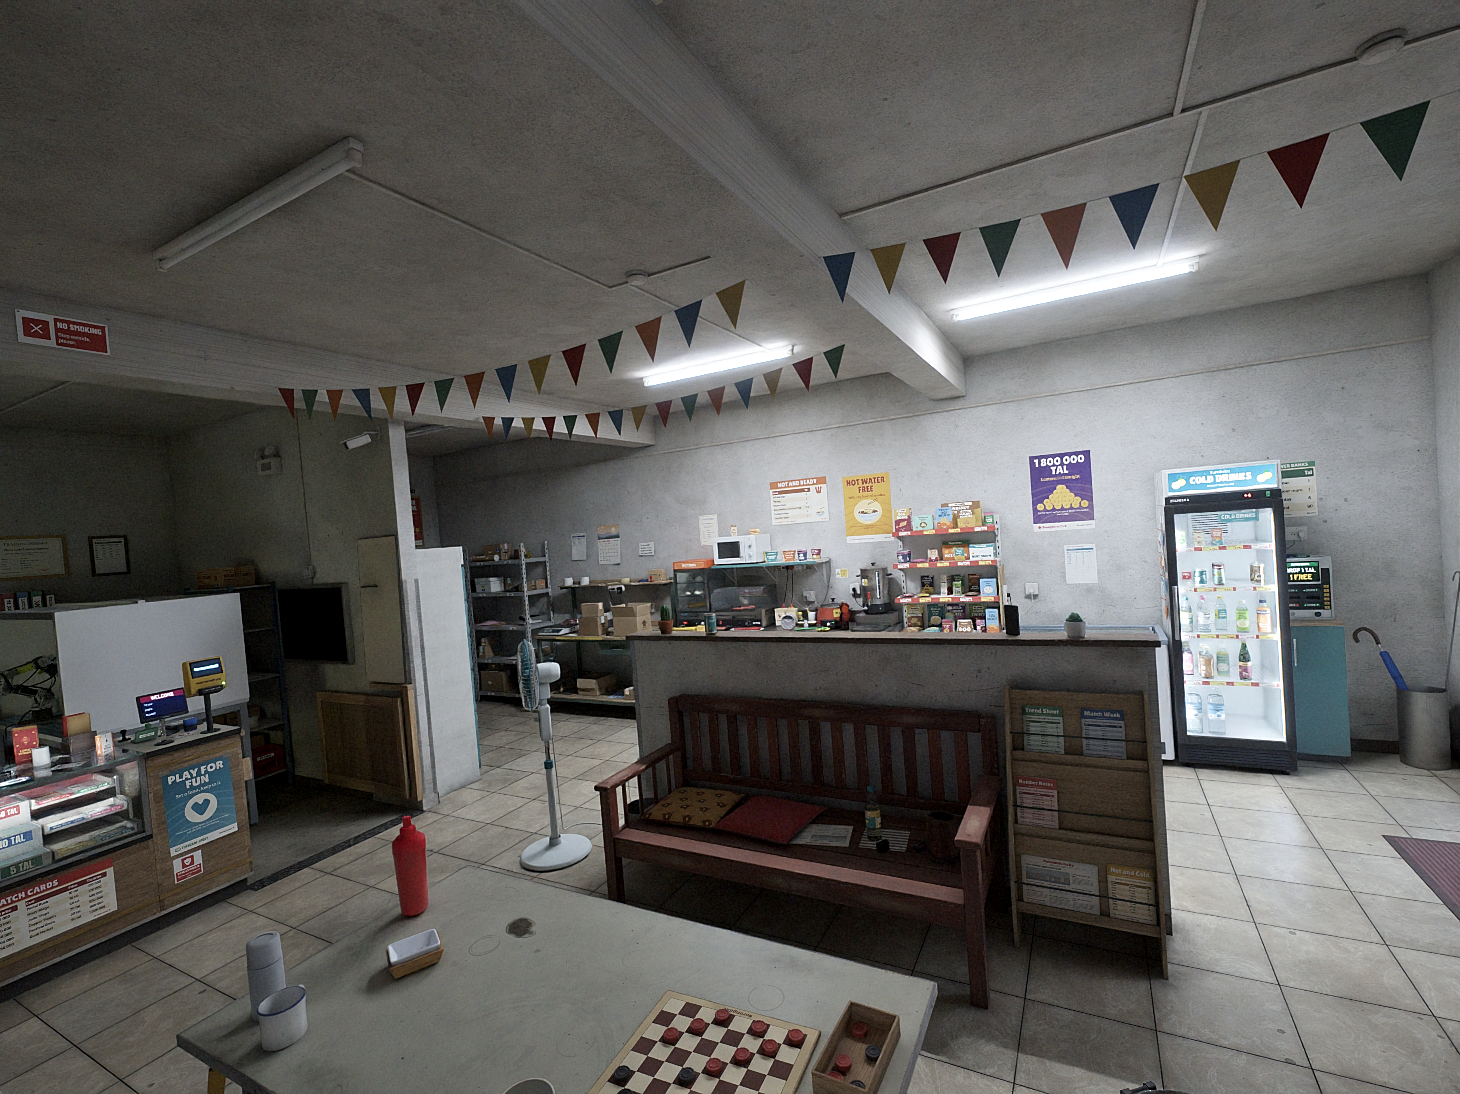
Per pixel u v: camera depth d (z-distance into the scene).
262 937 1.539
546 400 5.488
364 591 4.684
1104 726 2.675
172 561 6.025
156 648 4.119
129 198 2.169
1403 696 4.064
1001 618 5.045
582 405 5.879
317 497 4.967
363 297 3.149
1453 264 3.783
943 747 3.074
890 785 3.137
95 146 1.894
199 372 3.336
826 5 1.589
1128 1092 1.486
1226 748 4.187
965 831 2.403
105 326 3.019
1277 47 1.867
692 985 1.515
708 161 1.740
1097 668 2.754
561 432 5.639
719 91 1.819
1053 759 2.726
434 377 4.550
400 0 1.118
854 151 2.230
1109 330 4.851
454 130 1.952
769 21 1.626
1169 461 4.754
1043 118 2.124
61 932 2.978
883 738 3.139
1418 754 4.016
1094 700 2.699
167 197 2.181
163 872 3.312
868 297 3.008
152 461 5.937
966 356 5.318
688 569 6.321
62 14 1.444
